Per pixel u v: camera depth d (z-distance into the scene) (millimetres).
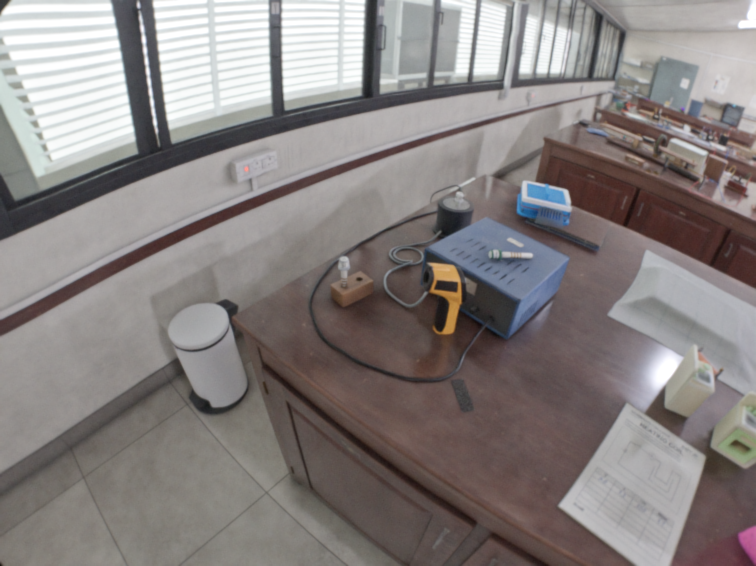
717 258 1916
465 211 1113
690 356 656
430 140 2654
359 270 1021
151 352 1560
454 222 1131
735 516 488
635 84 7755
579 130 2669
